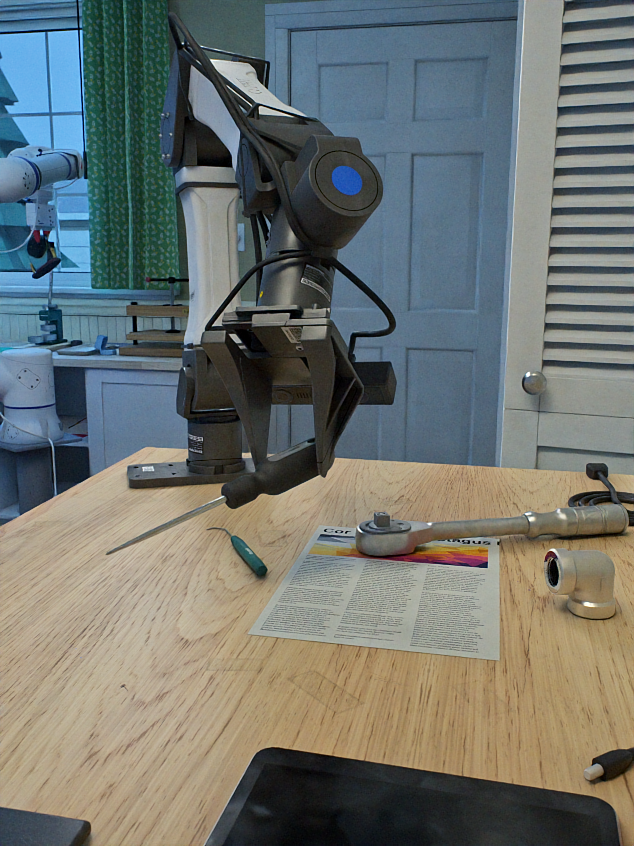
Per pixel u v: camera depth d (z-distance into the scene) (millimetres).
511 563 700
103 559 704
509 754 433
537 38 1097
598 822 368
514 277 1164
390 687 499
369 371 698
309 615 596
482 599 626
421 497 889
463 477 969
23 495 2698
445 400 3452
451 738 447
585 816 371
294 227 609
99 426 3200
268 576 669
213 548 732
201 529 782
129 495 890
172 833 372
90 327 3723
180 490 910
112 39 3345
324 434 625
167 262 3511
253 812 373
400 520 737
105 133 3464
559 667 524
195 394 900
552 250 1156
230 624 582
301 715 468
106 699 484
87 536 761
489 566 692
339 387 642
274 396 728
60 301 3700
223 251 892
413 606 612
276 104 728
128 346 3276
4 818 369
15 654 537
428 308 3401
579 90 1107
